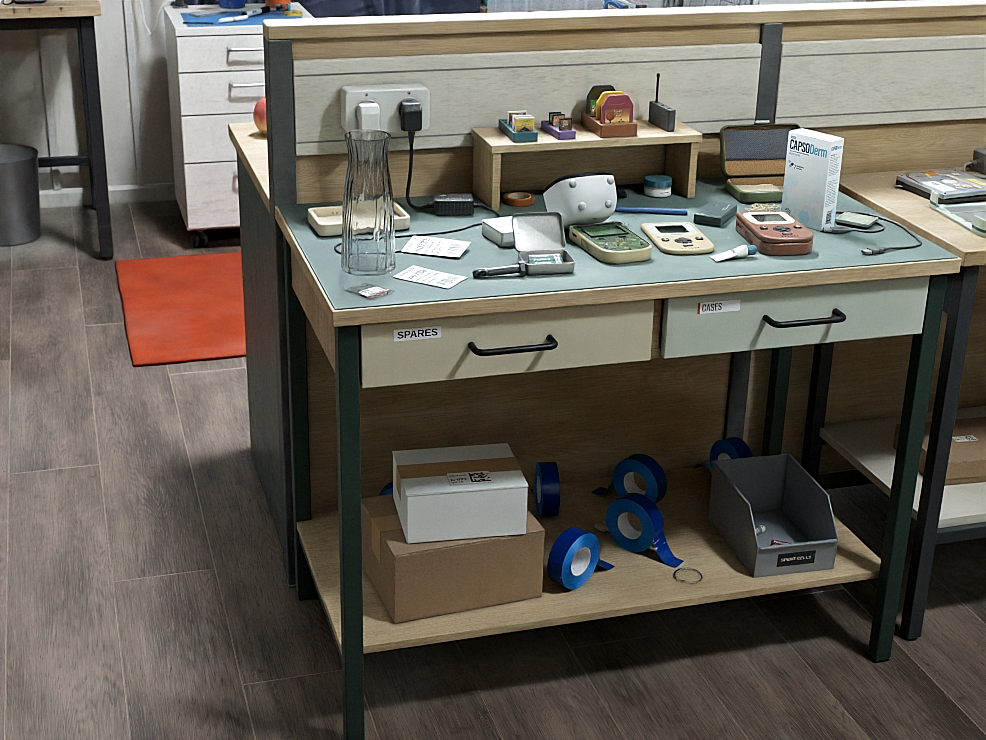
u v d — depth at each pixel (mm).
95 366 3755
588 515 2722
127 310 4099
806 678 2547
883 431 2925
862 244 2346
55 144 4943
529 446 2831
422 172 2558
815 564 2545
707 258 2266
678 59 2601
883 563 2533
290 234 2346
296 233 2342
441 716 2427
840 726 2423
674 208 2511
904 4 2704
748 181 2626
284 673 2531
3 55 4801
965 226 2468
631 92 2599
